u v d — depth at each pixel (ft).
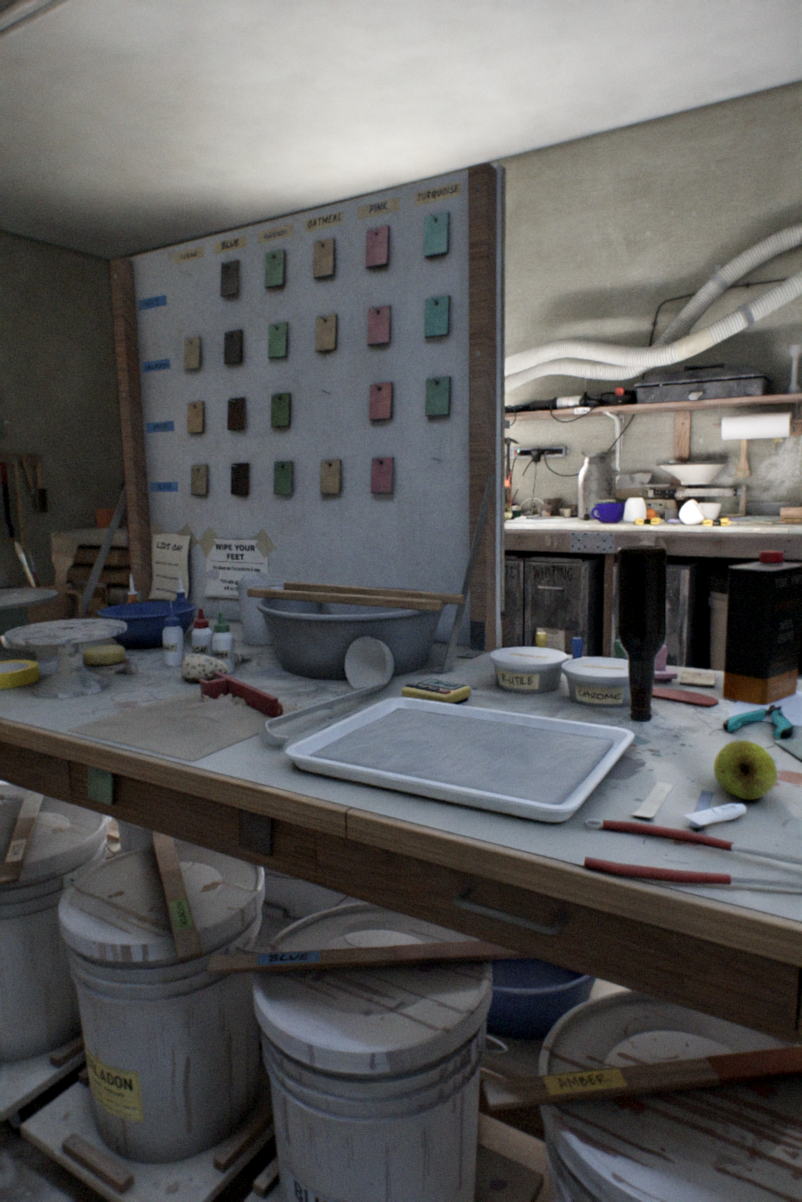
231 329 5.608
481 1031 3.227
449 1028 2.917
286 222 5.216
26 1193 3.967
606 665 3.705
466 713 3.340
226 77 9.948
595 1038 2.874
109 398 18.058
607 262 11.930
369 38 9.135
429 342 4.771
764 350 10.954
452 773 2.661
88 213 14.774
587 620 10.007
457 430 4.753
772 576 3.426
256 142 11.849
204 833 3.108
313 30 8.953
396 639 4.086
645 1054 2.790
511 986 4.417
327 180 13.381
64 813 4.954
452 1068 3.004
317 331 5.169
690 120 11.044
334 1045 2.840
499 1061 3.856
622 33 9.127
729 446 11.374
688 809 2.443
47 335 16.631
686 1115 2.520
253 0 8.380
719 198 10.987
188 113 10.889
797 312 10.674
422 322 4.777
